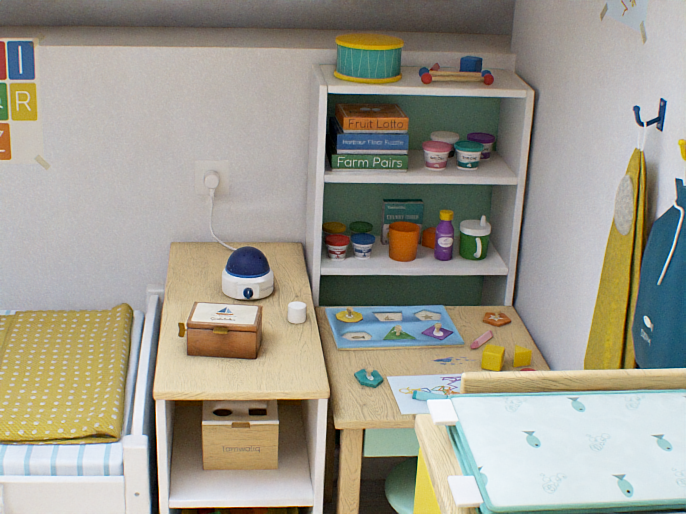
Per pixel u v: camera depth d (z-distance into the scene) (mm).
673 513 1061
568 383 1265
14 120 2501
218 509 2432
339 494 2090
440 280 2741
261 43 2550
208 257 2551
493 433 1154
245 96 2536
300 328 2216
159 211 2621
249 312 2109
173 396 1955
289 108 2557
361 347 2270
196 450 2222
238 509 2370
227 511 2426
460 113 2581
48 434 2063
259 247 2624
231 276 2326
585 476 1083
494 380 1254
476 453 1123
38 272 2649
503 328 2397
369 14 2669
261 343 2145
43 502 2005
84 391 2218
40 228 2608
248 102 2542
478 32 2799
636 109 1684
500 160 2549
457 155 2460
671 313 1546
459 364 2228
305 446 2257
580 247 2099
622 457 1117
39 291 2668
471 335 2357
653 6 1725
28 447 2045
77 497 2007
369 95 2544
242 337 2062
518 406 1211
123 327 2474
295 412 2386
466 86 2358
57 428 2079
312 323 2241
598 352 1853
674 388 1283
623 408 1219
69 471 2018
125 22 2687
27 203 2581
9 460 2003
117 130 2536
